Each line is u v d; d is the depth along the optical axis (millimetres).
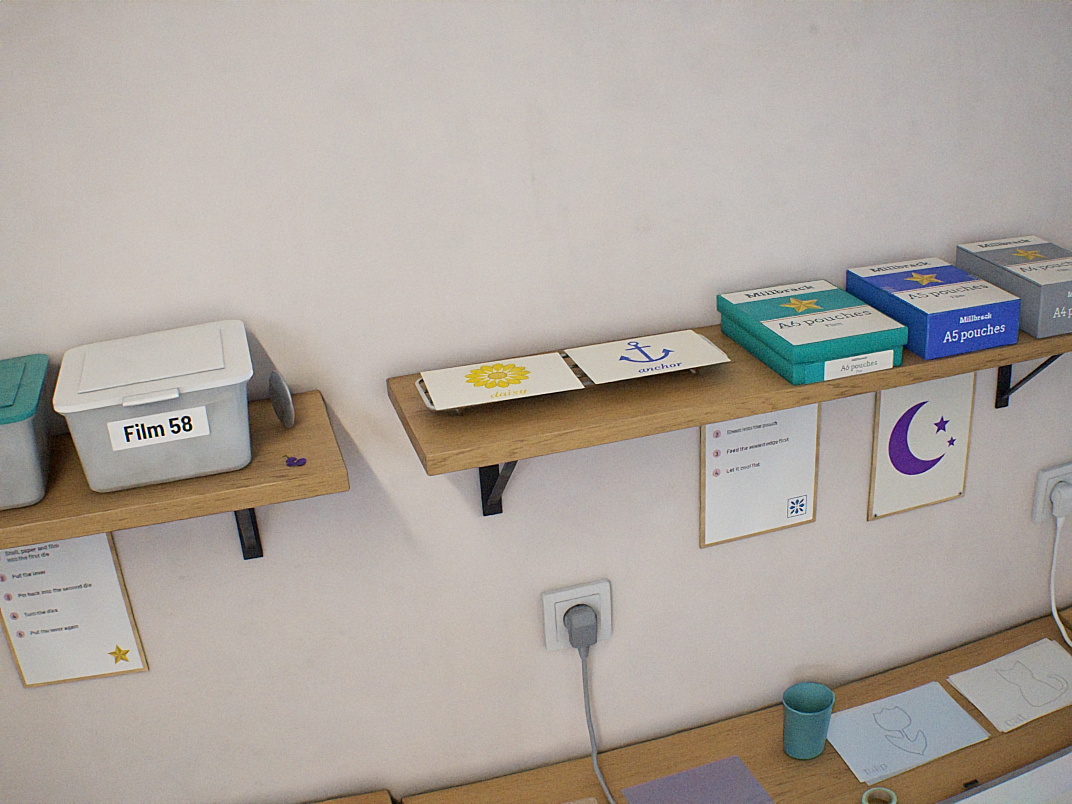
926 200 1342
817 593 1511
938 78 1287
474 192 1180
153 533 1209
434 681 1382
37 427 1128
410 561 1313
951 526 1545
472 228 1194
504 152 1174
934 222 1357
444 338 1228
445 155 1157
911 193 1332
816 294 1262
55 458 1082
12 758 1253
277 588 1276
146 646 1254
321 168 1125
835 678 1583
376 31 1090
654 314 1290
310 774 1382
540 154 1186
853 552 1504
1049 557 1639
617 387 1165
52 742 1262
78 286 1091
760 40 1208
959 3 1259
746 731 1498
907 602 1571
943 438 1476
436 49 1114
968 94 1307
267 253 1140
